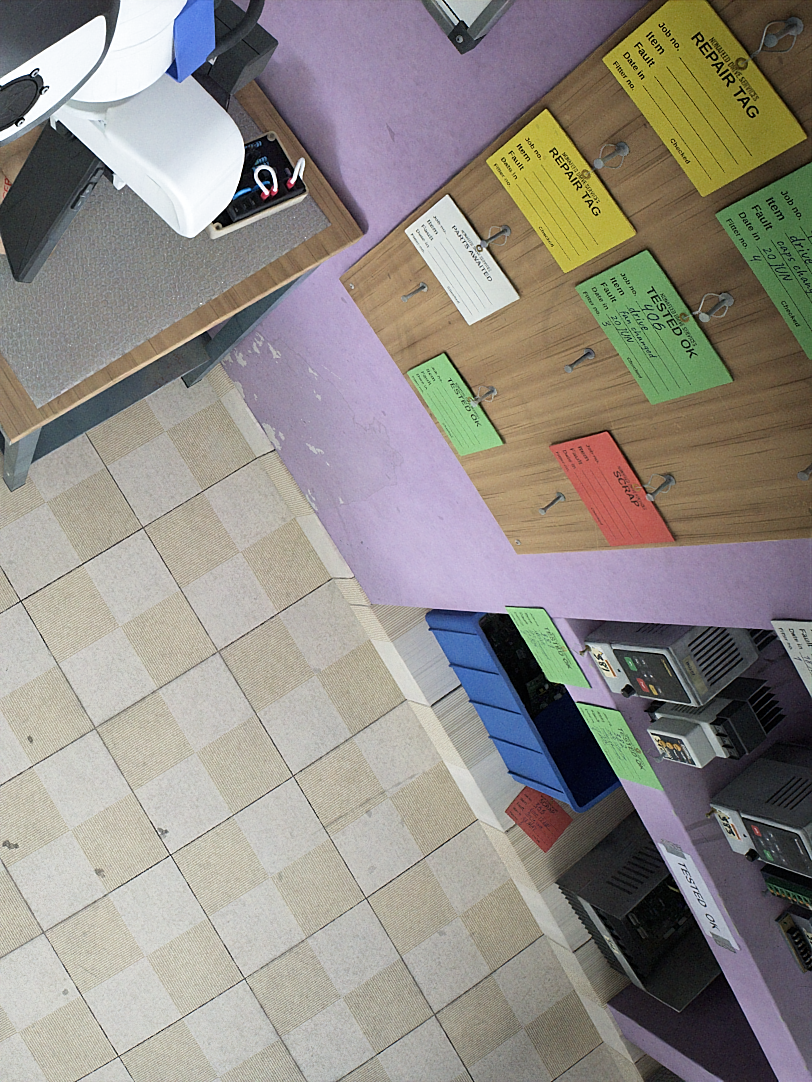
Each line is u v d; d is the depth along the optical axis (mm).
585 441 790
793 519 603
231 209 951
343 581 1650
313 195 991
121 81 376
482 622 1575
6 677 1664
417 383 1020
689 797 977
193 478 1735
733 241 538
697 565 754
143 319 963
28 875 1595
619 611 902
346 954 1565
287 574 1700
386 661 1652
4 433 942
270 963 1563
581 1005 1538
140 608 1688
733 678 853
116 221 984
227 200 464
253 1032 1539
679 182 563
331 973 1559
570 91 610
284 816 1615
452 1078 1516
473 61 707
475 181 760
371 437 1257
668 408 678
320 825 1611
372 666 1667
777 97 459
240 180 971
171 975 1560
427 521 1227
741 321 570
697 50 493
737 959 966
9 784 1627
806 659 665
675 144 543
